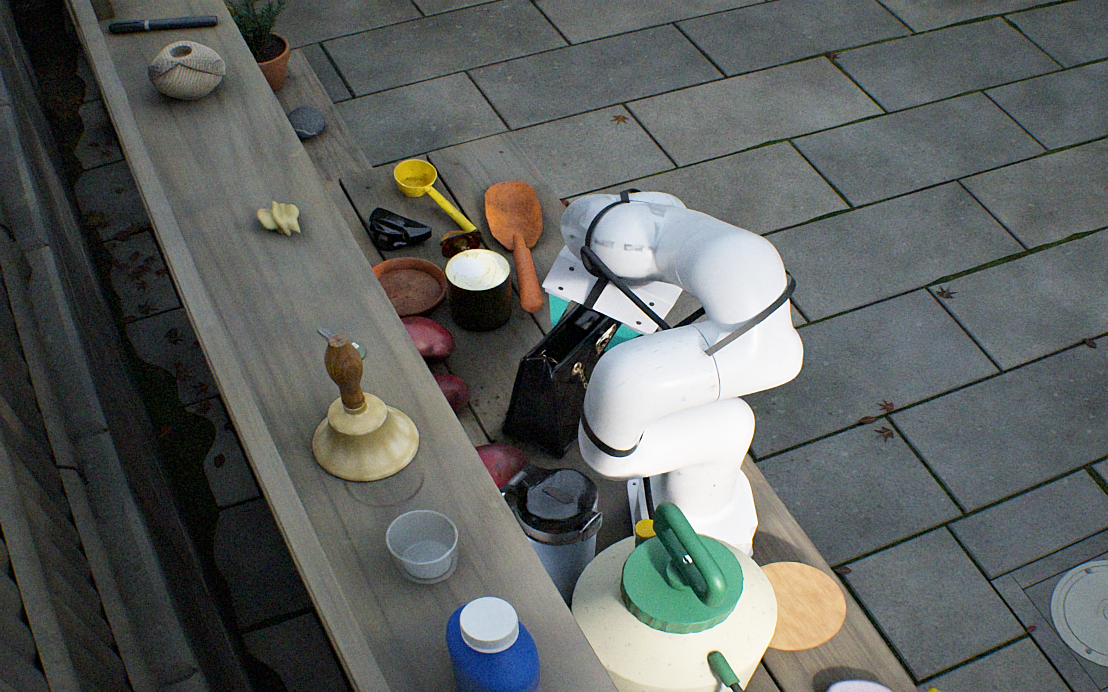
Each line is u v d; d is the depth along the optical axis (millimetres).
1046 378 2633
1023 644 2232
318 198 1175
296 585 2313
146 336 2696
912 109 3198
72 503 1279
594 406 1104
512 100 3203
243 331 1070
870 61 3327
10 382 1252
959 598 2296
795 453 2510
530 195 1789
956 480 2466
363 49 3345
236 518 2405
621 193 1246
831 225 2921
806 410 2578
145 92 1280
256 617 2269
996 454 2506
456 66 3295
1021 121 3179
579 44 3365
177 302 2762
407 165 1806
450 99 3205
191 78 1225
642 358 1044
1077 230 2923
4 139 1908
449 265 1594
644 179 3013
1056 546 2366
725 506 1391
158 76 1227
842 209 2956
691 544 999
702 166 3044
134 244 2876
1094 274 2830
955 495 2444
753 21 3435
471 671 750
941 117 3180
